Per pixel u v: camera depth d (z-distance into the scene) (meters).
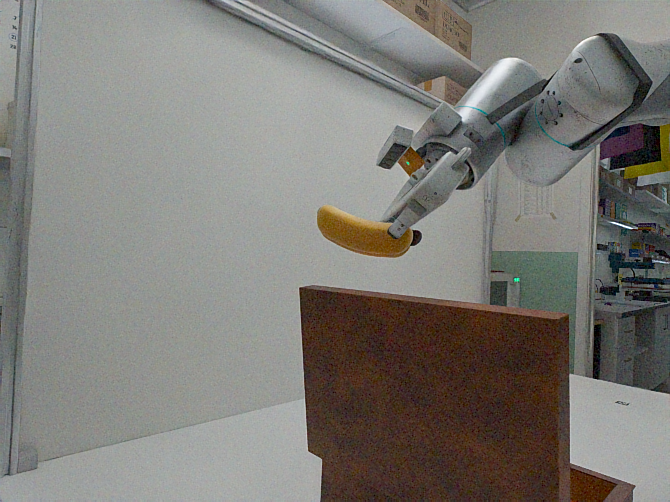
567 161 0.589
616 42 0.485
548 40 2.568
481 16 2.891
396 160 0.622
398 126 0.575
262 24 1.094
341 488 0.623
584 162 2.390
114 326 0.879
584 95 0.484
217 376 1.039
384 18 2.007
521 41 2.687
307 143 1.216
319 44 1.209
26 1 0.745
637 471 0.863
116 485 0.727
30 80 0.756
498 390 0.411
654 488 0.797
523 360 0.391
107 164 0.865
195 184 0.992
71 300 0.826
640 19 2.236
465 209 1.800
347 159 1.325
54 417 0.810
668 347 4.463
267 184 1.127
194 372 0.999
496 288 2.363
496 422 0.415
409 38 2.176
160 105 0.934
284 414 1.092
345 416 0.572
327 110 1.265
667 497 0.767
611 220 4.574
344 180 1.317
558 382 0.372
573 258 2.418
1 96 1.234
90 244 0.847
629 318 3.334
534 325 0.381
